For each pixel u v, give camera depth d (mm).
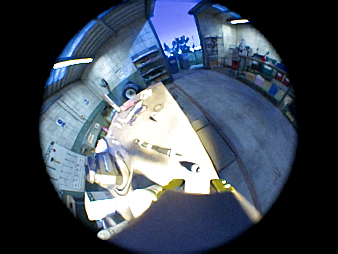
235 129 832
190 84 2043
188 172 171
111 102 527
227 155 643
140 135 323
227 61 2010
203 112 1251
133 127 382
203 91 1615
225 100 1204
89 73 1156
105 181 133
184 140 233
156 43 1382
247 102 938
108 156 237
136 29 786
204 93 1556
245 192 316
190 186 146
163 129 293
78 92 1049
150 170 211
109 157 236
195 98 1556
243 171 486
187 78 2429
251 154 529
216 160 674
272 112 500
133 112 409
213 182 58
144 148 272
